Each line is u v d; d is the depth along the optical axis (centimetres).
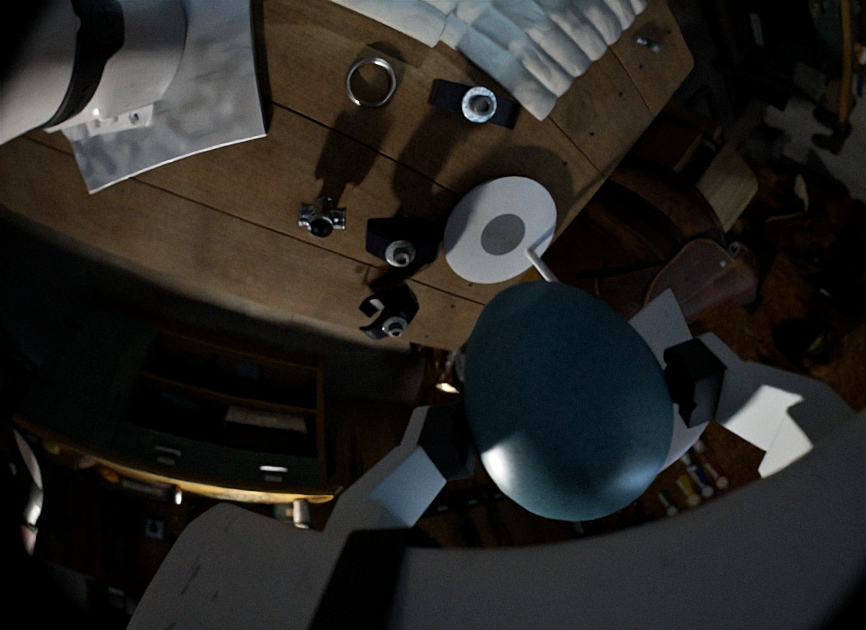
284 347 151.6
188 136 20.9
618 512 181.6
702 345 5.7
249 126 23.3
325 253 37.6
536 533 191.6
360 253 39.4
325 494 102.9
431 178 35.5
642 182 47.6
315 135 27.5
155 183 22.4
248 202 29.3
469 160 35.3
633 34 27.2
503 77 28.0
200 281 32.9
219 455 85.0
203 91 18.8
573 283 56.0
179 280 102.3
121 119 15.0
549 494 5.1
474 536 166.1
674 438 15.1
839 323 94.9
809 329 114.9
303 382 158.9
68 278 68.7
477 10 22.2
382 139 30.4
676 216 43.0
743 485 119.0
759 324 149.5
